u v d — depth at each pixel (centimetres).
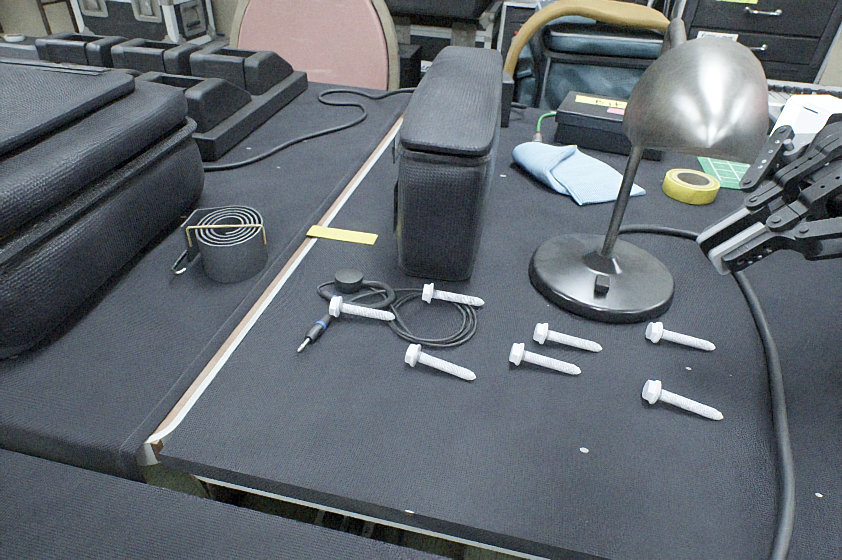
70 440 32.8
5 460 31.3
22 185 34.8
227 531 28.5
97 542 27.7
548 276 47.1
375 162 69.1
